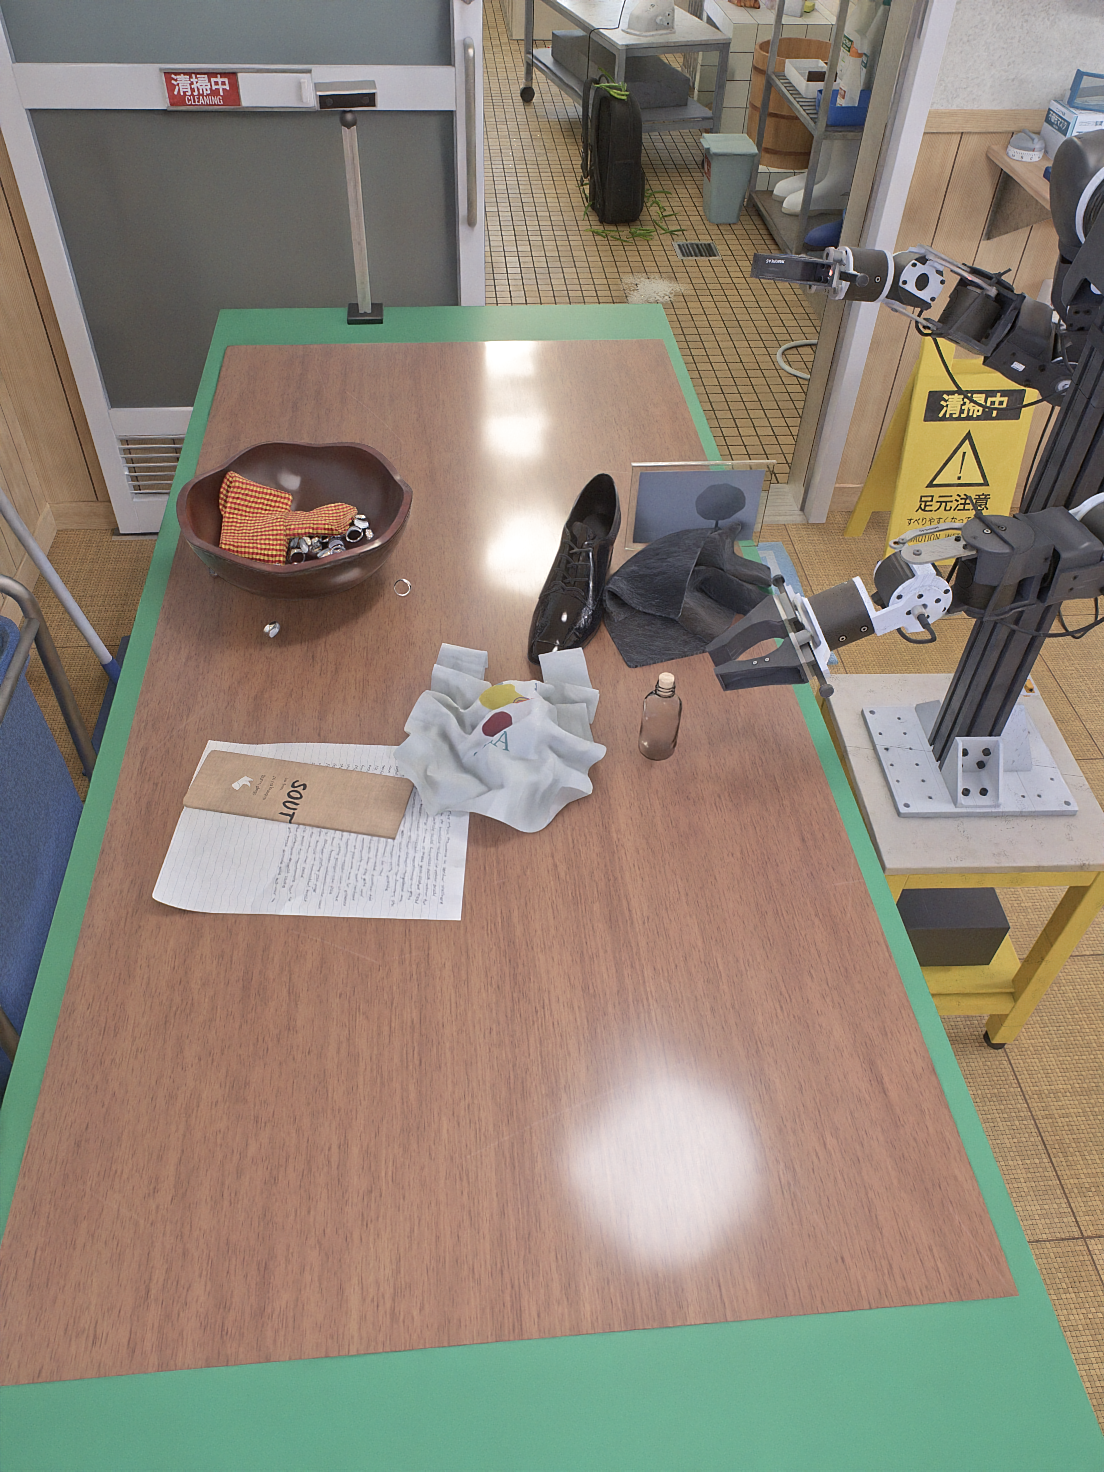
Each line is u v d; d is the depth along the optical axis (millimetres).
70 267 2179
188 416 2418
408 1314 745
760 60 4140
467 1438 696
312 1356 726
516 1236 784
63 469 2533
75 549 2583
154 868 1009
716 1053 890
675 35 4216
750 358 3374
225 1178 808
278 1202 797
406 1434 696
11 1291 749
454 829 1051
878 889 1015
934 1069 885
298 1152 823
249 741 1129
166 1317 740
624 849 1039
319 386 1669
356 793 1075
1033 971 1561
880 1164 828
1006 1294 764
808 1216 799
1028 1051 1711
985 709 1386
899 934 979
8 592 1317
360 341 1783
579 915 984
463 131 2053
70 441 2485
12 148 2013
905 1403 716
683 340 3451
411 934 965
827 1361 732
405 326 1826
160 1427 696
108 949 946
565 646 1205
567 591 1230
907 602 985
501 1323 743
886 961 957
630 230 4098
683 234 4083
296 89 1973
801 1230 792
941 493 2381
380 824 1048
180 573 1328
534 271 3806
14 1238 774
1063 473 1148
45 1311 741
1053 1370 732
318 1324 740
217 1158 818
